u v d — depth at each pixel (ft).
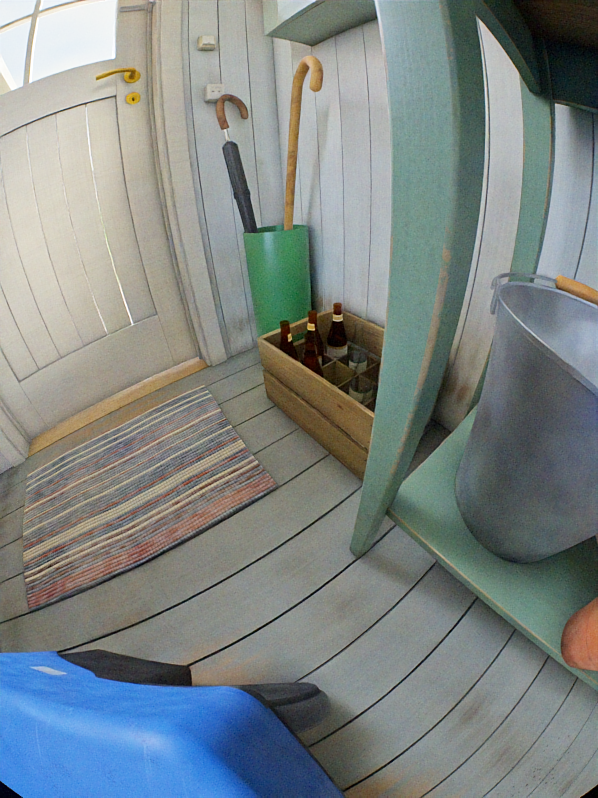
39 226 1.472
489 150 0.940
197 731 0.194
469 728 0.484
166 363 3.078
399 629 1.079
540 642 0.468
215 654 1.005
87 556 1.353
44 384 2.163
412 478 1.150
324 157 1.892
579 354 0.813
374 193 1.743
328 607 1.231
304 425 2.241
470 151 0.284
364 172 1.697
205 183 2.050
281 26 0.819
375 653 0.990
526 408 0.533
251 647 1.053
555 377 0.421
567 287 0.744
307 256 2.402
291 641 1.083
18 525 1.426
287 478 1.947
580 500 0.413
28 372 2.001
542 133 0.524
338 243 2.317
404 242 0.444
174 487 1.876
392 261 0.488
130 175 1.772
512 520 0.653
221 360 3.177
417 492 1.092
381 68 0.997
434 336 0.496
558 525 0.499
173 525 1.620
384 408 0.711
